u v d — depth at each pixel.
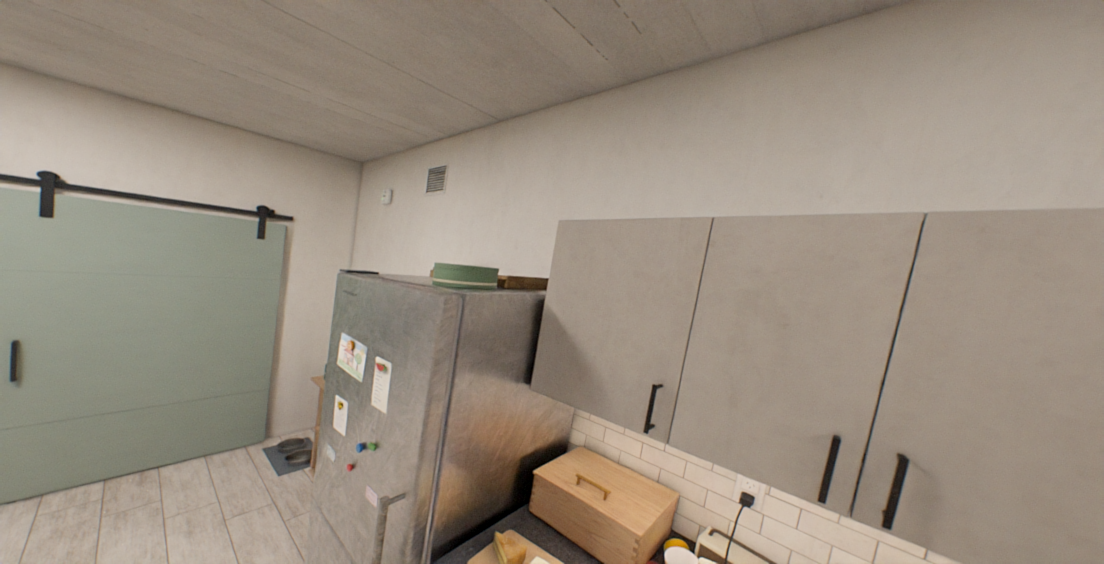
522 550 0.927
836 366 0.628
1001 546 0.503
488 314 0.944
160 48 1.379
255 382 2.523
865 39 0.888
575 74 1.283
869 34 0.883
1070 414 0.471
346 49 1.264
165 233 2.073
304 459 2.458
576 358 0.990
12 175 1.685
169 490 2.045
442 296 0.838
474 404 0.965
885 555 0.823
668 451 1.158
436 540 0.951
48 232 1.778
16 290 1.740
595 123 1.404
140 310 2.054
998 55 0.748
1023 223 0.502
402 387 0.934
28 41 1.422
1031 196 0.713
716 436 0.749
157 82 1.694
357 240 2.842
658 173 1.225
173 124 2.056
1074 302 0.473
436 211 2.116
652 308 0.852
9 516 1.761
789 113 0.985
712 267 0.768
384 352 1.007
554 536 1.062
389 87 1.520
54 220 1.785
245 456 2.436
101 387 1.997
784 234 0.686
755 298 0.713
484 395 0.986
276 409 2.695
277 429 2.724
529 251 1.607
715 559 0.938
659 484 1.135
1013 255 0.507
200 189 2.185
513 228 1.681
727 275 0.748
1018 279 0.503
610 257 0.933
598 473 1.165
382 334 1.020
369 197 2.730
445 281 1.025
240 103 1.856
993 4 0.756
